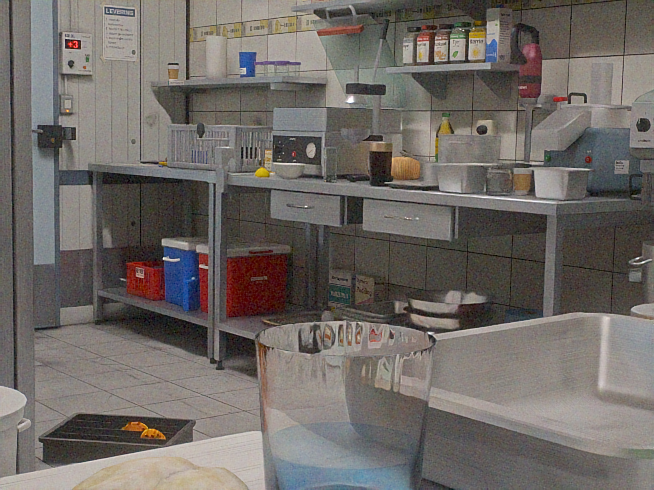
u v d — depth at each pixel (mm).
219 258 4882
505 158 4415
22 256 2890
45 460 3554
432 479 641
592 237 4092
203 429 3973
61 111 5814
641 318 866
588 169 3411
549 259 3380
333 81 5262
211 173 4935
